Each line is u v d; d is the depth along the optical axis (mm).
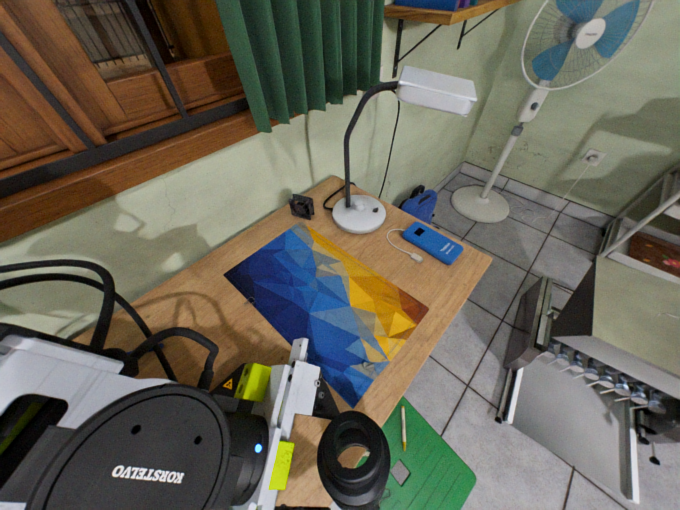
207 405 118
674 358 710
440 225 1721
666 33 1120
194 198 548
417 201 1283
